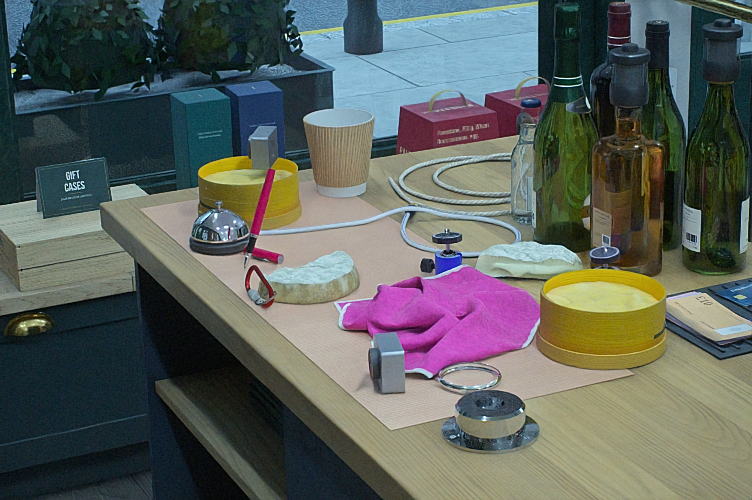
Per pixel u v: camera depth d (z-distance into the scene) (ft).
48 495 12.115
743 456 5.701
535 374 6.356
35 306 11.458
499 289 7.064
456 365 6.400
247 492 7.624
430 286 6.868
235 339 6.869
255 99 12.074
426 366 6.328
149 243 7.835
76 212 11.906
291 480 6.768
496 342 6.548
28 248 11.382
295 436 6.641
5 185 12.685
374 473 5.782
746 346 6.528
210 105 11.940
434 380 6.331
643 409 6.059
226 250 7.640
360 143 8.274
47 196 11.819
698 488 5.502
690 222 7.241
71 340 11.738
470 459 5.735
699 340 6.594
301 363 6.518
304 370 6.456
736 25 7.032
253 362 6.717
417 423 5.996
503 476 5.615
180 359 8.713
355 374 6.401
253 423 8.193
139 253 7.912
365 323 6.748
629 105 7.015
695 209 7.200
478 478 5.607
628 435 5.871
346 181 8.331
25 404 11.731
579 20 7.329
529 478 5.597
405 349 6.506
